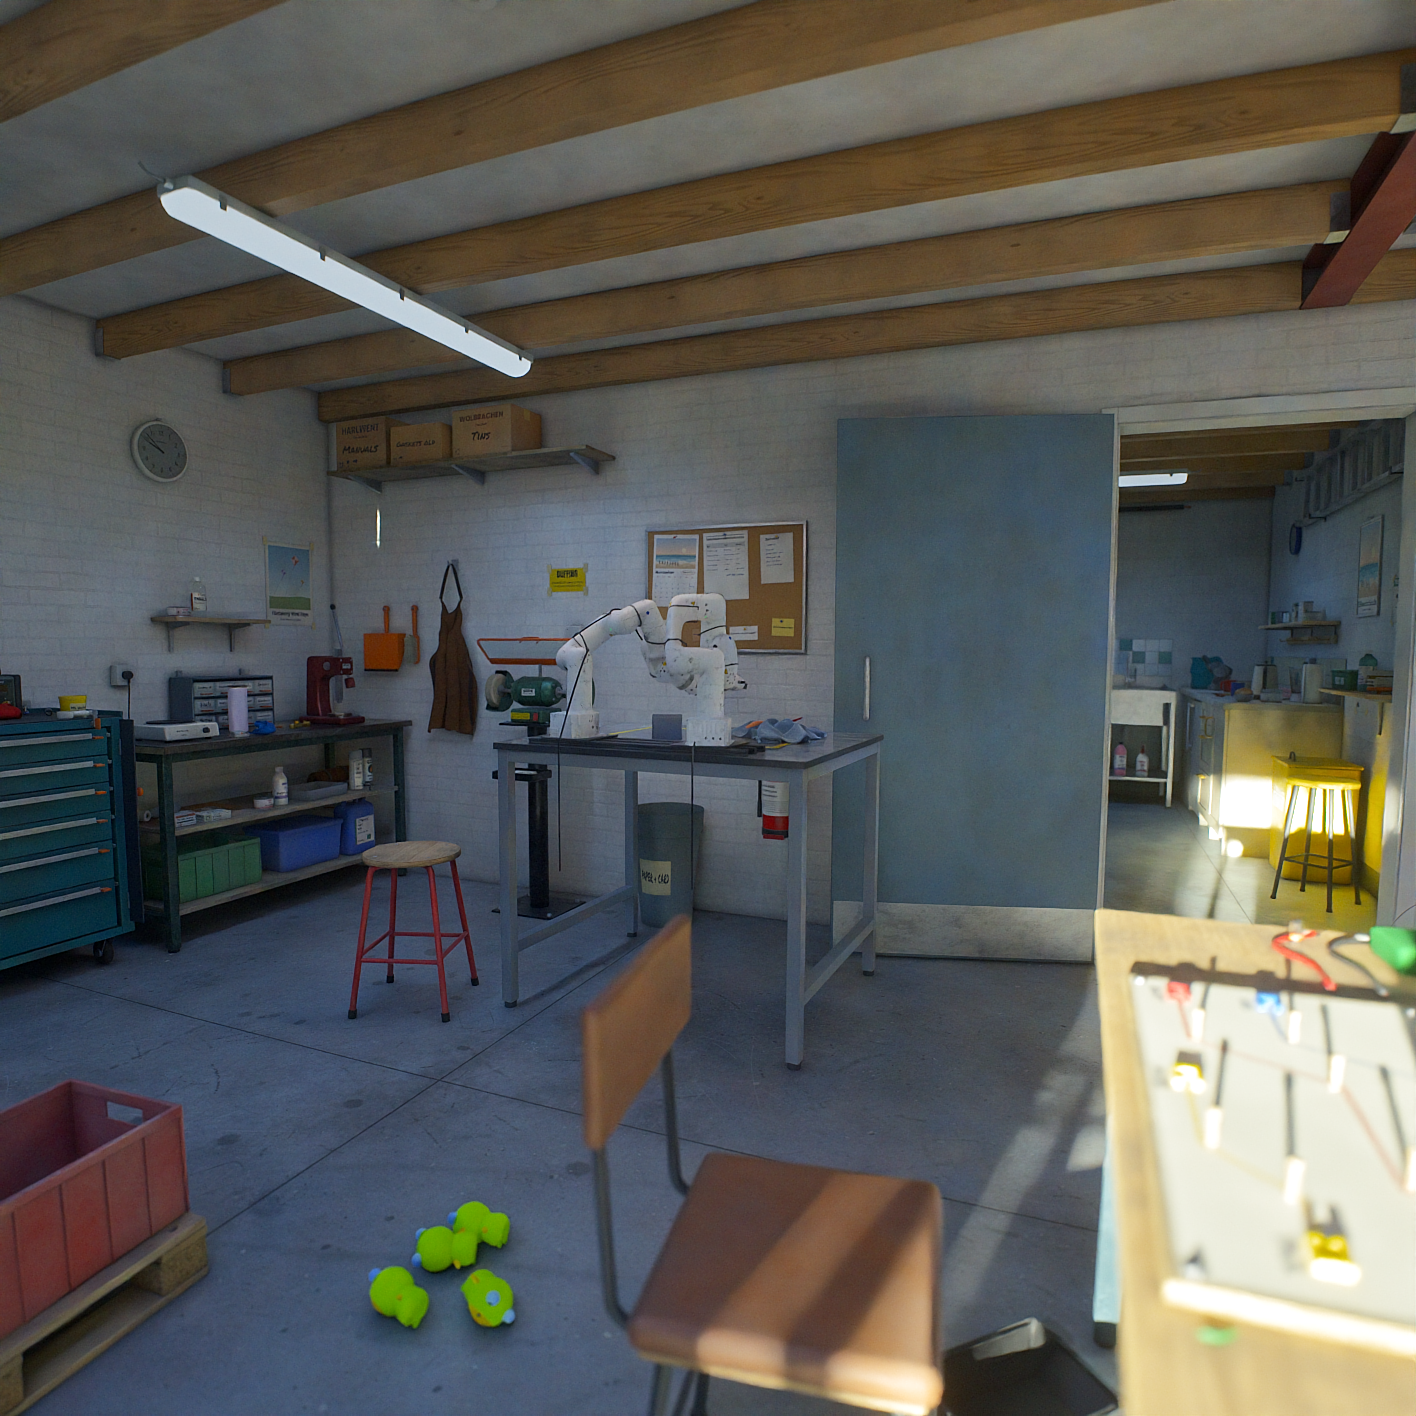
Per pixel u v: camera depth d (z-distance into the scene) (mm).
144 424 3715
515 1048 2626
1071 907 3315
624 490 4047
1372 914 3936
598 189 2555
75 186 2474
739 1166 1230
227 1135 2121
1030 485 3218
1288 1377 513
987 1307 1575
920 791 3355
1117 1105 844
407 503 4526
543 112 1985
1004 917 3350
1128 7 1575
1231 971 1194
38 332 3321
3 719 2985
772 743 2849
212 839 3949
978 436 3229
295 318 3167
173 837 3377
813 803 3808
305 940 3570
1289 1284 572
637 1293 1614
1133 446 5461
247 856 3793
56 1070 2422
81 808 3083
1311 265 2949
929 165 2253
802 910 2465
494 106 2033
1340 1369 517
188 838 3833
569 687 2777
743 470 3822
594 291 3310
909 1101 2323
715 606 2667
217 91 2058
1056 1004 2961
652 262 3055
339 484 4691
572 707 2775
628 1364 1446
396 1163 2021
